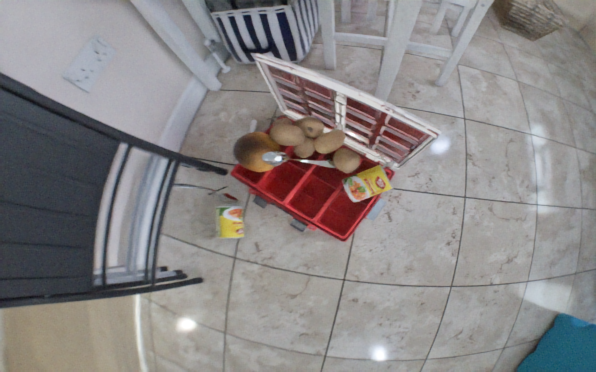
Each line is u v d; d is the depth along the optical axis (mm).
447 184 628
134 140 345
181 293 515
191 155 668
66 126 200
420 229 587
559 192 604
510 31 902
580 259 506
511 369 369
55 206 182
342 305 519
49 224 165
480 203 605
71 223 210
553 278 497
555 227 562
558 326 382
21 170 123
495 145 668
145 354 395
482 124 694
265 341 472
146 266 389
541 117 709
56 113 188
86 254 227
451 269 544
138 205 438
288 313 509
